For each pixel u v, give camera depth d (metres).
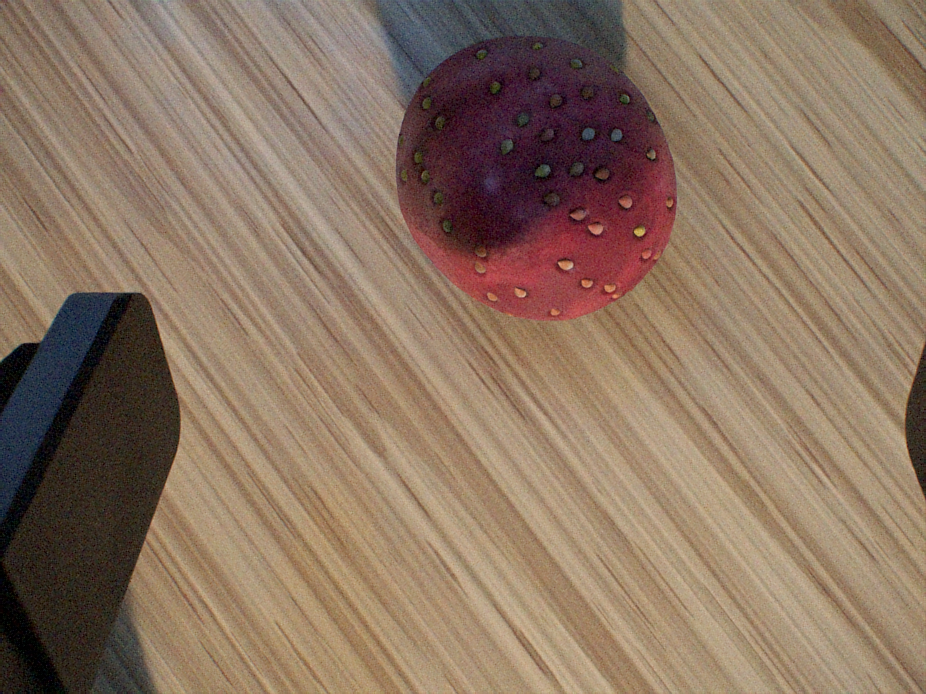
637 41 0.167
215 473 0.164
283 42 0.170
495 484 0.161
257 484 0.163
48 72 0.172
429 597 0.160
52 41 0.172
